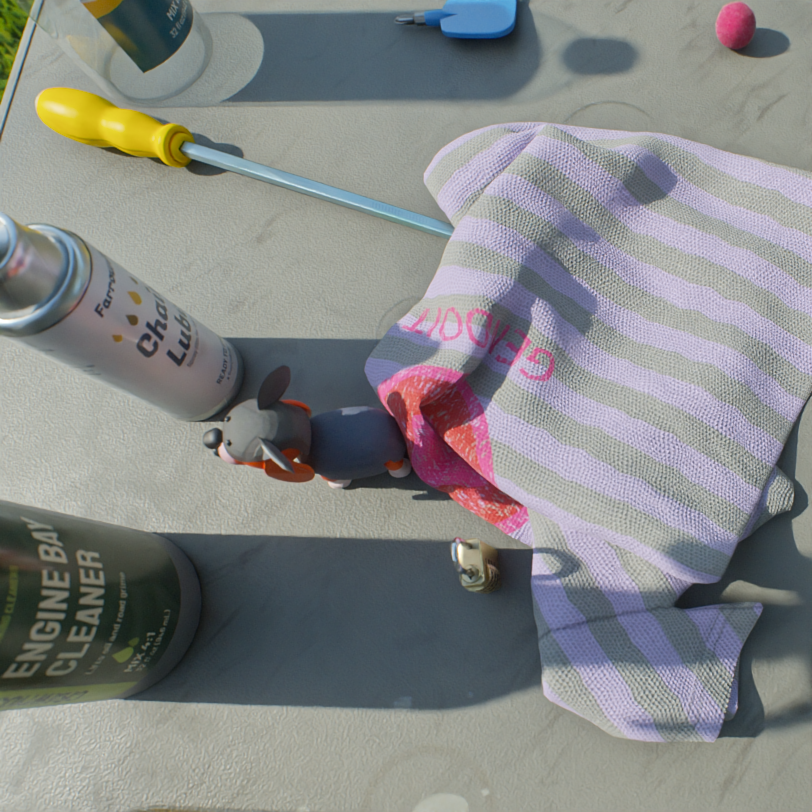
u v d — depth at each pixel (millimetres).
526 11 439
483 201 349
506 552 349
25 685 253
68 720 329
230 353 365
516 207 352
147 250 396
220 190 406
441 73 427
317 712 330
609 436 335
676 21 436
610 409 344
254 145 414
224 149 414
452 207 369
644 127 415
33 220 402
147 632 303
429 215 400
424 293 387
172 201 404
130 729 328
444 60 430
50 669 258
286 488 359
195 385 341
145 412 370
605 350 363
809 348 374
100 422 369
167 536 352
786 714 329
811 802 319
